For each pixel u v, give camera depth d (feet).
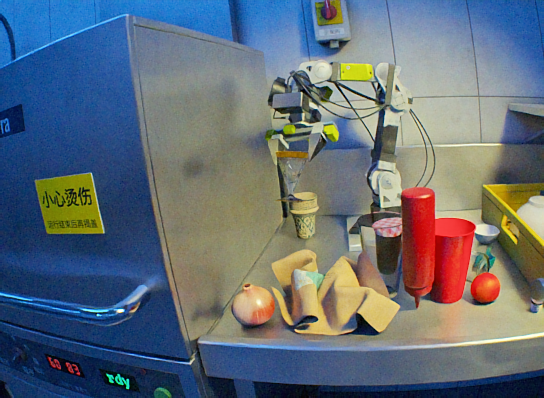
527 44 2.949
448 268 1.966
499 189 3.096
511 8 2.883
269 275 2.772
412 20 3.220
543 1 2.737
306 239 3.373
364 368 1.730
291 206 3.314
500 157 3.310
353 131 3.691
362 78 2.806
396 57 3.373
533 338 1.470
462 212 3.497
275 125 3.864
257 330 2.100
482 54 3.128
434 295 2.093
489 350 1.545
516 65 3.053
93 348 2.049
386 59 3.404
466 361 1.590
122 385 2.078
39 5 4.106
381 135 2.973
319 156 3.781
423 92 3.405
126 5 3.680
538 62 2.967
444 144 3.463
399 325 1.945
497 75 3.145
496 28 3.002
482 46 3.104
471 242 1.932
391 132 2.928
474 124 3.355
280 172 3.993
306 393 4.738
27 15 4.195
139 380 2.017
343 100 3.627
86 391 2.226
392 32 3.308
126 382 2.056
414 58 3.330
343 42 3.457
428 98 3.409
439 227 2.169
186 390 1.943
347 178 3.774
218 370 1.952
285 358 1.819
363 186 3.757
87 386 2.201
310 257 2.289
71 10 4.020
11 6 4.219
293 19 3.502
